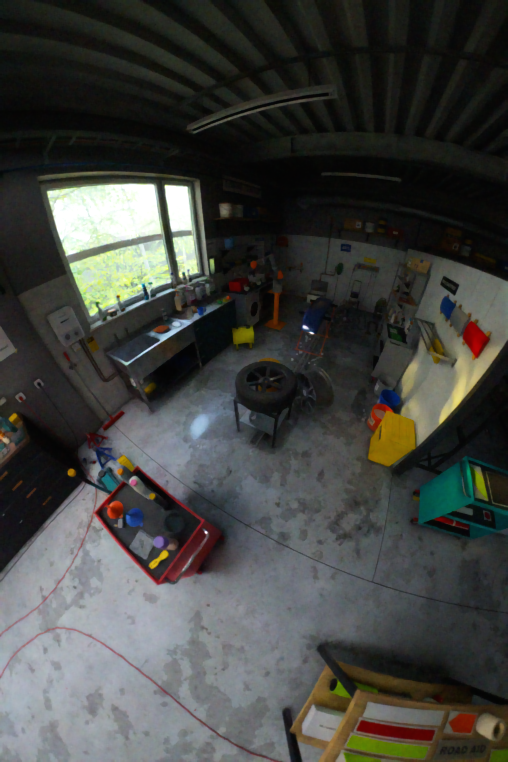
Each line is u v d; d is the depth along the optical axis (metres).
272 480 1.927
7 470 1.013
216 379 3.152
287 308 5.405
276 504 1.736
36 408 1.556
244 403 1.853
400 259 4.015
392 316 3.152
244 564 1.330
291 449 2.196
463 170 1.106
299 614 0.997
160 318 2.875
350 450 2.132
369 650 0.685
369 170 2.728
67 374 1.864
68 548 1.228
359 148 1.623
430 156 1.232
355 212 3.875
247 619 0.987
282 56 0.501
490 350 0.856
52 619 0.687
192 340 2.895
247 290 3.833
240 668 0.688
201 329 3.038
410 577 1.051
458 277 1.377
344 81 0.660
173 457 2.131
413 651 0.574
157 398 2.853
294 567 1.293
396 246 3.875
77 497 1.650
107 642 0.697
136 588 1.100
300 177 3.880
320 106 1.074
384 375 2.732
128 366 2.046
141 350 2.664
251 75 0.682
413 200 2.912
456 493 1.034
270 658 0.745
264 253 4.918
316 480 1.897
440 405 1.378
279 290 3.942
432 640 0.586
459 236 2.668
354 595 1.051
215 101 1.052
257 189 3.534
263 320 4.789
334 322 4.416
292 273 5.894
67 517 1.461
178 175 2.007
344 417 2.505
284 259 5.717
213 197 2.718
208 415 2.604
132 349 2.523
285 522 1.600
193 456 2.148
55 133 0.581
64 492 1.579
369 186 3.281
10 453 1.040
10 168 0.567
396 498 1.637
